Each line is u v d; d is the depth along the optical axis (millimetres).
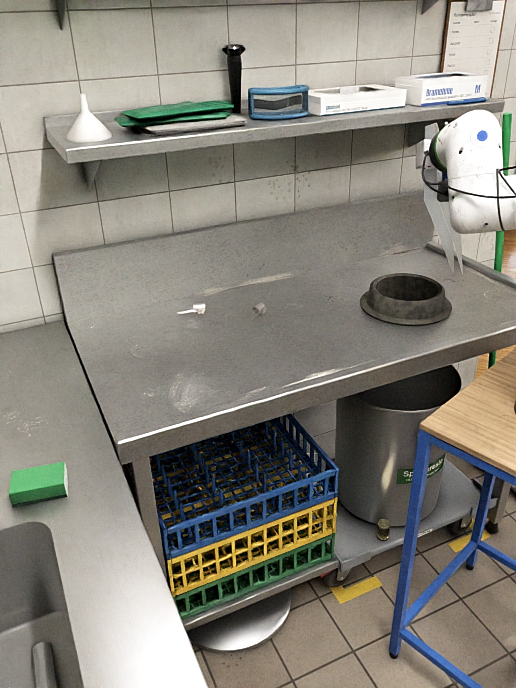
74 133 1287
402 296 1792
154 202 1660
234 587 1640
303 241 1891
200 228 1747
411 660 1699
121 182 1598
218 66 1571
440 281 1854
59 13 1355
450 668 1541
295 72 1667
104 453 1179
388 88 1585
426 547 2049
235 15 1533
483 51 1884
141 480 1311
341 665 1692
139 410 1302
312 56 1667
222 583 1684
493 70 1932
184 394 1351
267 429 1841
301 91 1451
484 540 2068
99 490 1088
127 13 1427
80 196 1569
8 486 1104
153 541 1409
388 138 1891
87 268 1632
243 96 1634
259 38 1584
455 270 1926
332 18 1643
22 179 1491
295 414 2257
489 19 1842
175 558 1490
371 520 1921
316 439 2368
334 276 1911
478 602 1856
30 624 1127
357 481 1879
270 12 1566
